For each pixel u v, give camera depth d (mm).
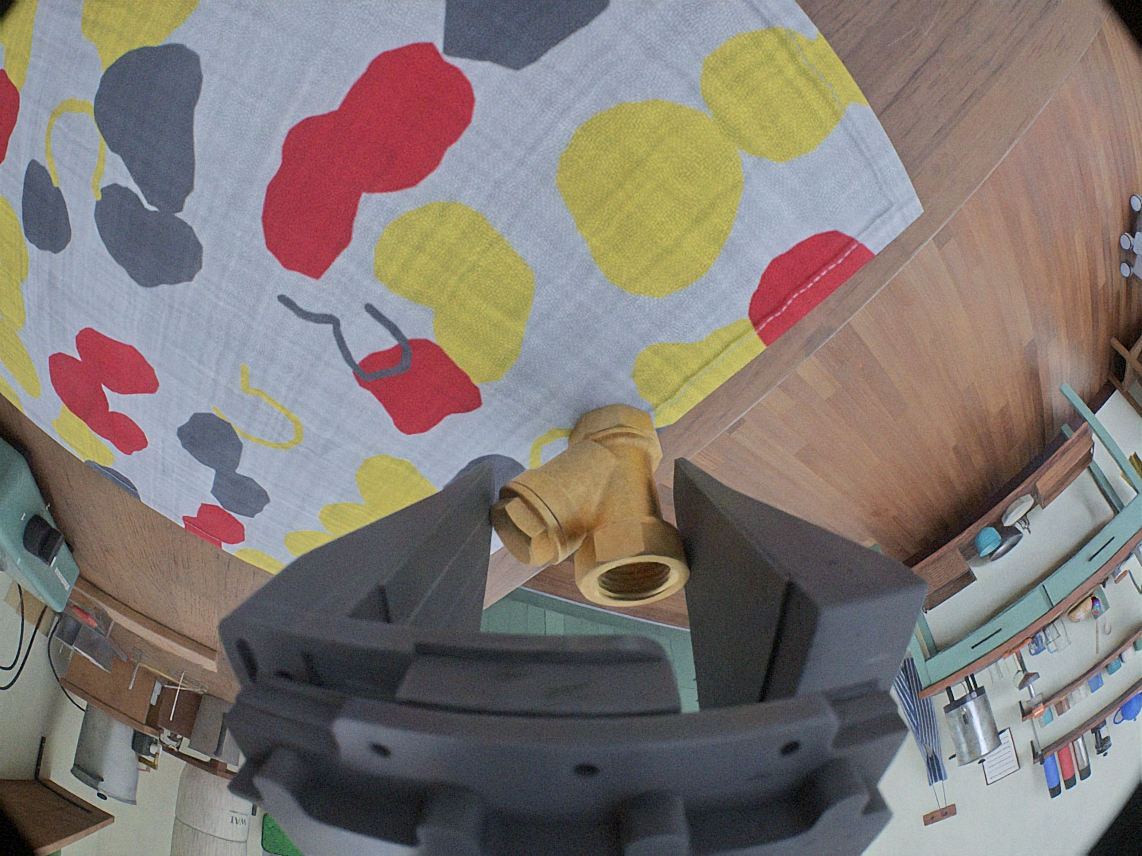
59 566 192
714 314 118
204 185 84
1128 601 824
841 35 67
